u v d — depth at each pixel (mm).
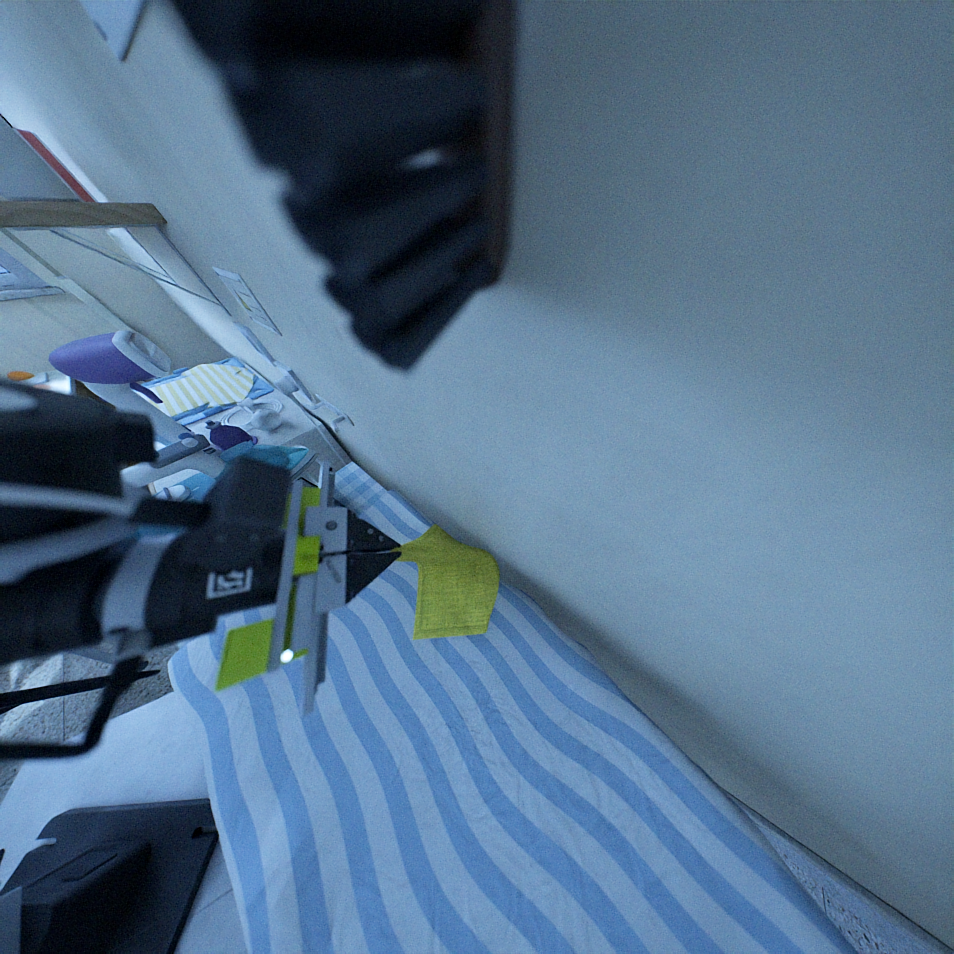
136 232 541
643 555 147
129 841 225
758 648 137
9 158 248
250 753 227
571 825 201
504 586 330
